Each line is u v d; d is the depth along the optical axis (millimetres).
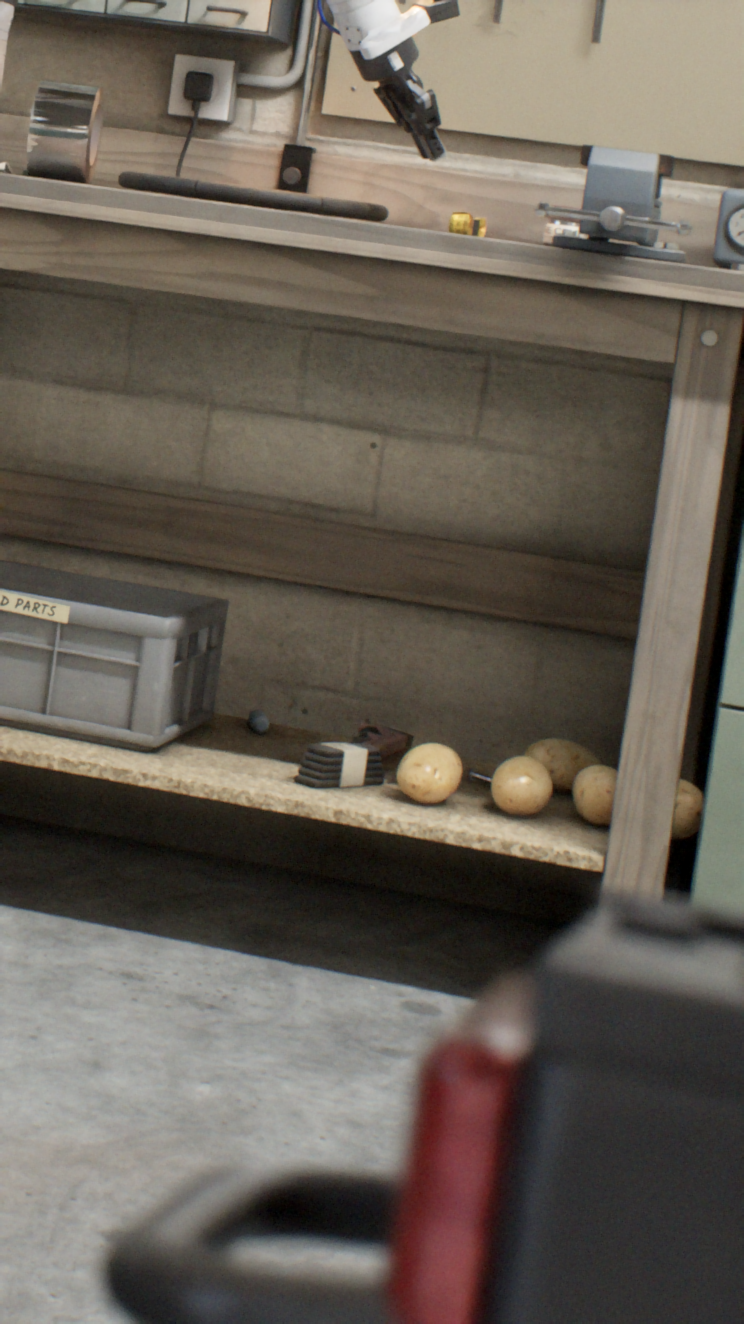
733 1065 331
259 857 4289
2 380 4395
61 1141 2917
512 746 4195
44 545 4376
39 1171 2819
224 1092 3151
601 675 4164
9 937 3678
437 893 4221
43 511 4323
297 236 3623
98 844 4271
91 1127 2973
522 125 4167
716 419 3540
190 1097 3118
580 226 3456
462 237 3571
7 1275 2540
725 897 3514
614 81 4134
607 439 4164
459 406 4218
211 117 4274
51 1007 3389
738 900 3510
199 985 3571
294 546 4226
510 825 3695
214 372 4311
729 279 3489
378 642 4246
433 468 4227
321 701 4267
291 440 4281
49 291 4377
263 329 4293
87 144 3897
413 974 3763
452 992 3699
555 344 3593
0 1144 2883
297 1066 3285
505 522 4200
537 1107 336
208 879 4142
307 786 3772
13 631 3911
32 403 4383
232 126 4307
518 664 4194
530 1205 335
